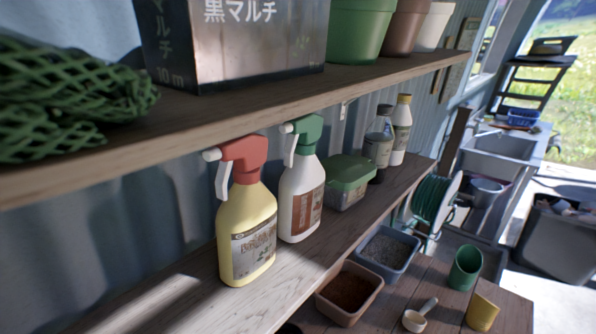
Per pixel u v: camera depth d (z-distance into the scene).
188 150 0.211
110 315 0.429
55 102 0.172
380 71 0.455
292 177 0.513
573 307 2.000
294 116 0.293
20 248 0.372
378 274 1.004
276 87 0.330
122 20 0.354
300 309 0.910
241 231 0.424
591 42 17.309
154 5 0.265
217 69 0.285
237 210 0.416
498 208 2.599
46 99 0.170
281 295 0.468
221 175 0.386
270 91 0.313
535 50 2.867
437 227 1.520
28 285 0.395
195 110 0.243
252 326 0.421
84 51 0.336
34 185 0.152
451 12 0.679
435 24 0.676
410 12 0.551
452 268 1.001
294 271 0.511
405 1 0.541
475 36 1.634
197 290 0.468
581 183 3.453
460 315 0.928
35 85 0.161
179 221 0.518
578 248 2.018
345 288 0.928
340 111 0.783
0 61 0.145
